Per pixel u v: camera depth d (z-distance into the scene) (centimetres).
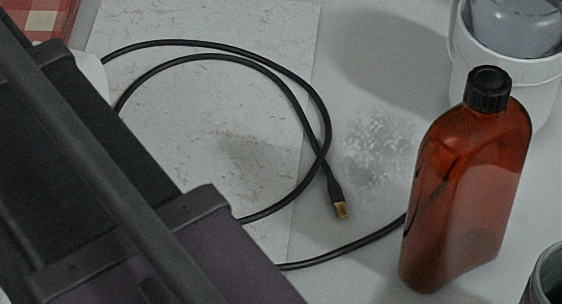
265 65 116.3
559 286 90.7
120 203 50.1
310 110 112.6
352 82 115.3
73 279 50.5
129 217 49.7
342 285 98.7
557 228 103.6
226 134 109.8
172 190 55.3
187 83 114.2
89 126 58.0
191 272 47.7
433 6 123.5
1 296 96.9
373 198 105.3
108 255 51.4
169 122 110.6
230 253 51.9
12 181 55.4
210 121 110.8
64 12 115.5
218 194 54.1
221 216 53.3
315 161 106.4
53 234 53.3
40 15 115.1
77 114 58.5
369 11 122.6
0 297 96.9
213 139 109.3
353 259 100.6
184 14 121.1
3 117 58.2
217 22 120.4
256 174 106.5
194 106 112.1
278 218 103.1
